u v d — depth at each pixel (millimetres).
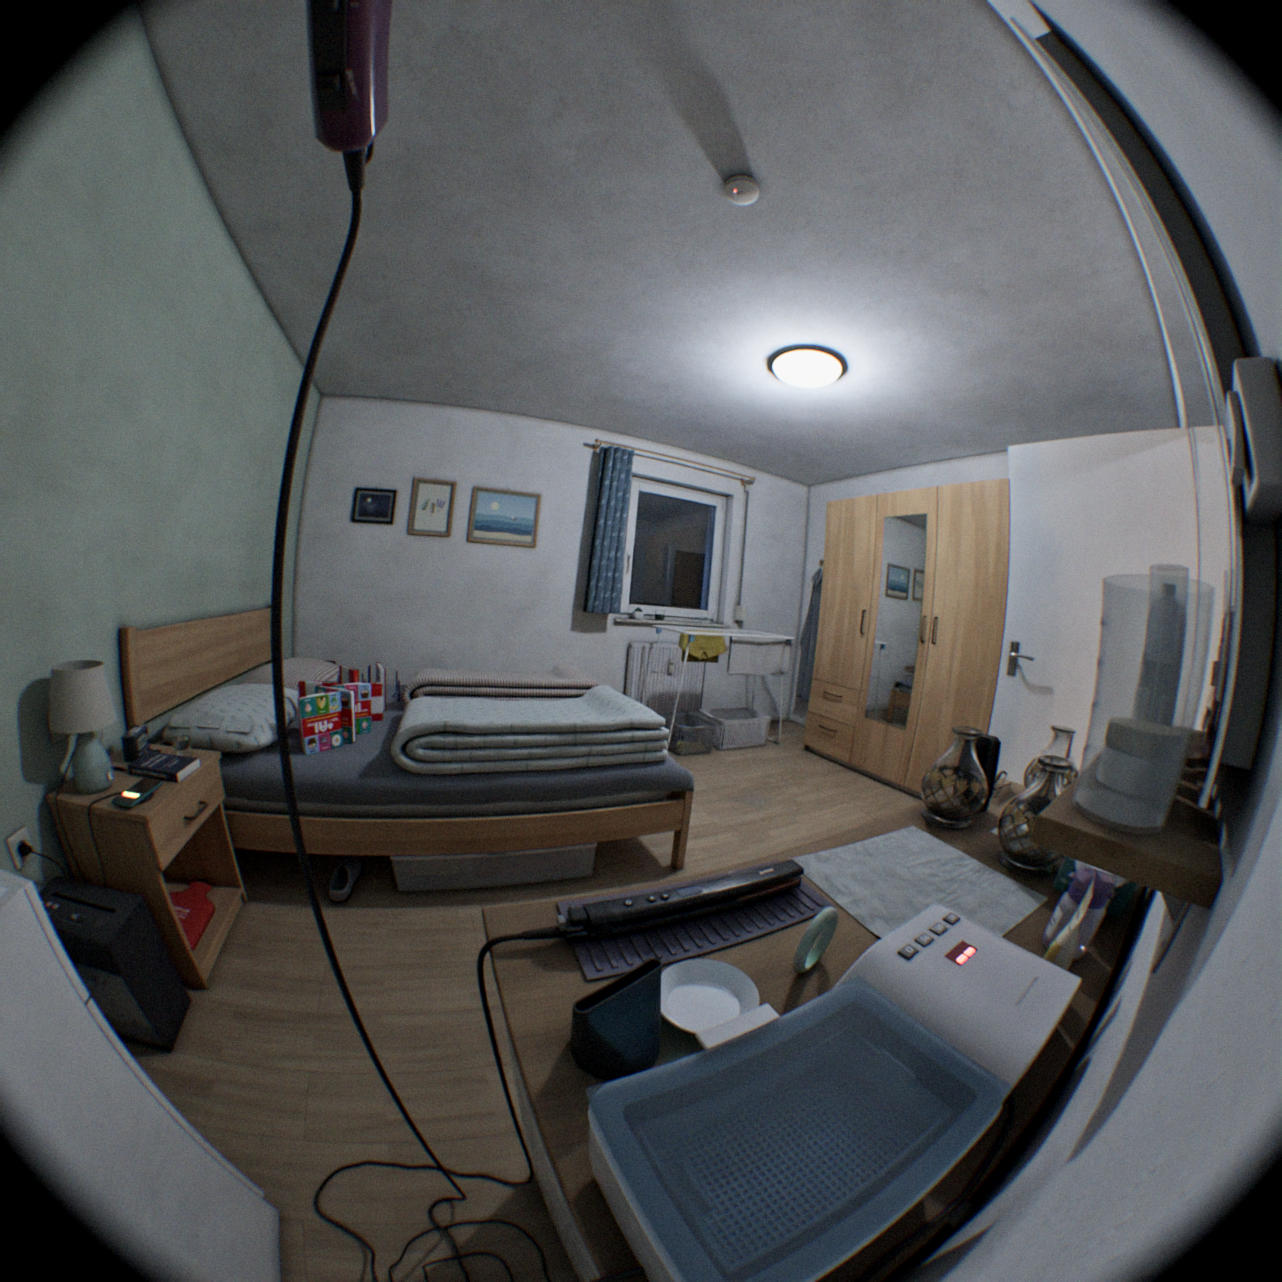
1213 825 117
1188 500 826
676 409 2796
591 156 826
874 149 655
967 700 2188
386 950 1001
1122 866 130
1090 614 1246
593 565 3209
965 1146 84
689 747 3231
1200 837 112
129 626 802
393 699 2066
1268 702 77
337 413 2448
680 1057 246
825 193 873
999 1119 134
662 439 3420
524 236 1186
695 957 366
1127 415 1363
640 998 250
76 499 514
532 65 486
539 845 1444
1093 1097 75
